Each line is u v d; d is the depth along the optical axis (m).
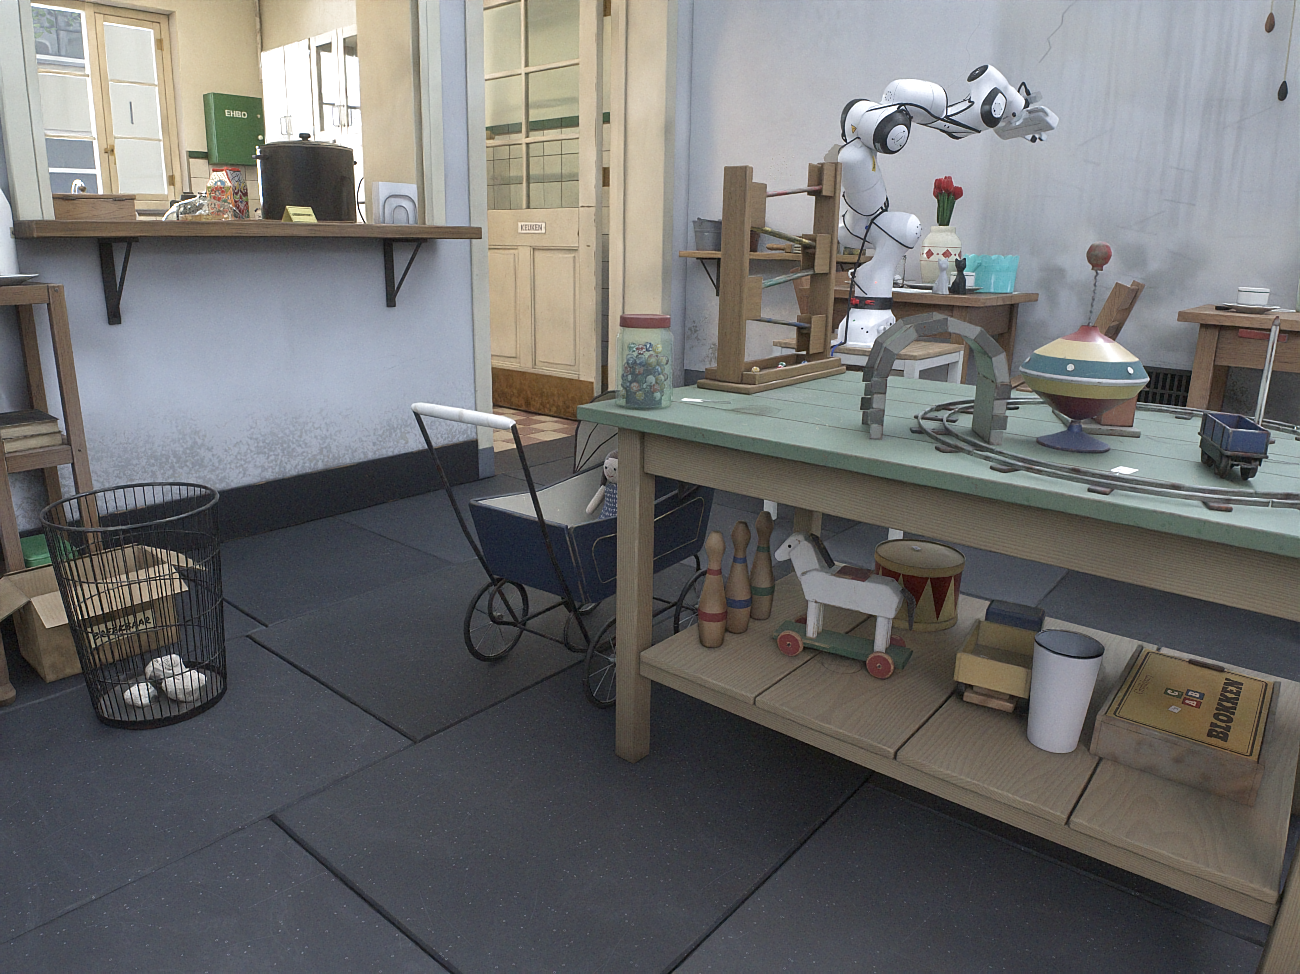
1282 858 0.925
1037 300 3.013
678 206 3.871
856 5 3.237
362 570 2.335
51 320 1.816
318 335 2.649
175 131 5.759
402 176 2.844
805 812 1.358
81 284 2.110
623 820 1.332
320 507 2.754
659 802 1.378
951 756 1.132
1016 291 3.085
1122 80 2.724
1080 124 2.834
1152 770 1.088
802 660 1.399
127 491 2.294
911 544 1.608
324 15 5.417
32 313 1.995
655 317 1.278
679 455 1.291
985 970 1.046
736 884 1.198
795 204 3.581
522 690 1.728
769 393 1.484
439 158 2.804
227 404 2.467
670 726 1.602
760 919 1.133
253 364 2.505
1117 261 2.850
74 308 2.108
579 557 1.545
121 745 1.487
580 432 1.906
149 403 2.297
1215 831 0.974
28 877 1.156
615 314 4.075
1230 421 1.029
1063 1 2.783
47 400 2.100
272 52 5.351
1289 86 2.439
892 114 2.215
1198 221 2.672
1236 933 1.096
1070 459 1.048
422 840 1.274
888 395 1.490
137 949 1.045
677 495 1.778
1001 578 2.356
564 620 2.051
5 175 1.934
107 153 5.463
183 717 1.568
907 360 2.362
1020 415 1.332
